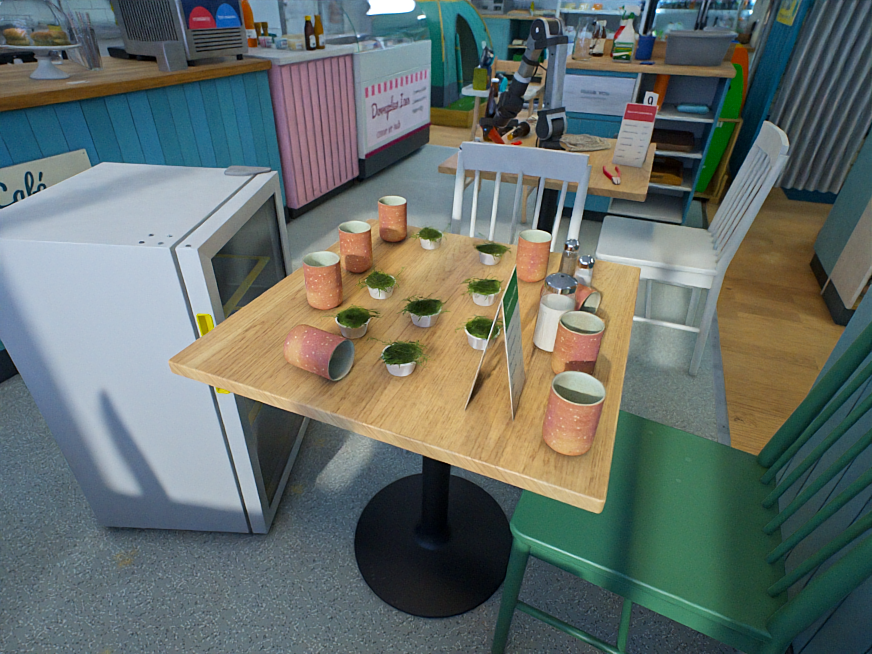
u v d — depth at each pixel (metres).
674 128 3.328
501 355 0.874
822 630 1.007
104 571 1.316
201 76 2.368
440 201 3.650
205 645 1.175
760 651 0.811
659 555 0.885
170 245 0.937
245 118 2.720
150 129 2.227
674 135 3.260
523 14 8.015
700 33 2.978
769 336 2.289
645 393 1.941
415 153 4.693
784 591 0.841
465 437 0.711
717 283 1.819
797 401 1.928
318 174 3.367
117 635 1.192
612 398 0.788
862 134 3.265
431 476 1.230
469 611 1.247
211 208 1.095
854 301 2.282
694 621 0.848
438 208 3.533
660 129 3.333
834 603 0.705
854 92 3.180
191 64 2.432
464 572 1.313
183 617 1.225
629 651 1.185
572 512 0.951
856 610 0.918
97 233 0.971
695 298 2.248
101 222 1.014
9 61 3.154
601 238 2.018
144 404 1.147
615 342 0.915
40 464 1.597
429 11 5.616
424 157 4.590
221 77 2.517
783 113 3.392
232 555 1.355
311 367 0.784
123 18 2.412
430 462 1.206
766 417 1.850
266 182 1.251
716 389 1.970
